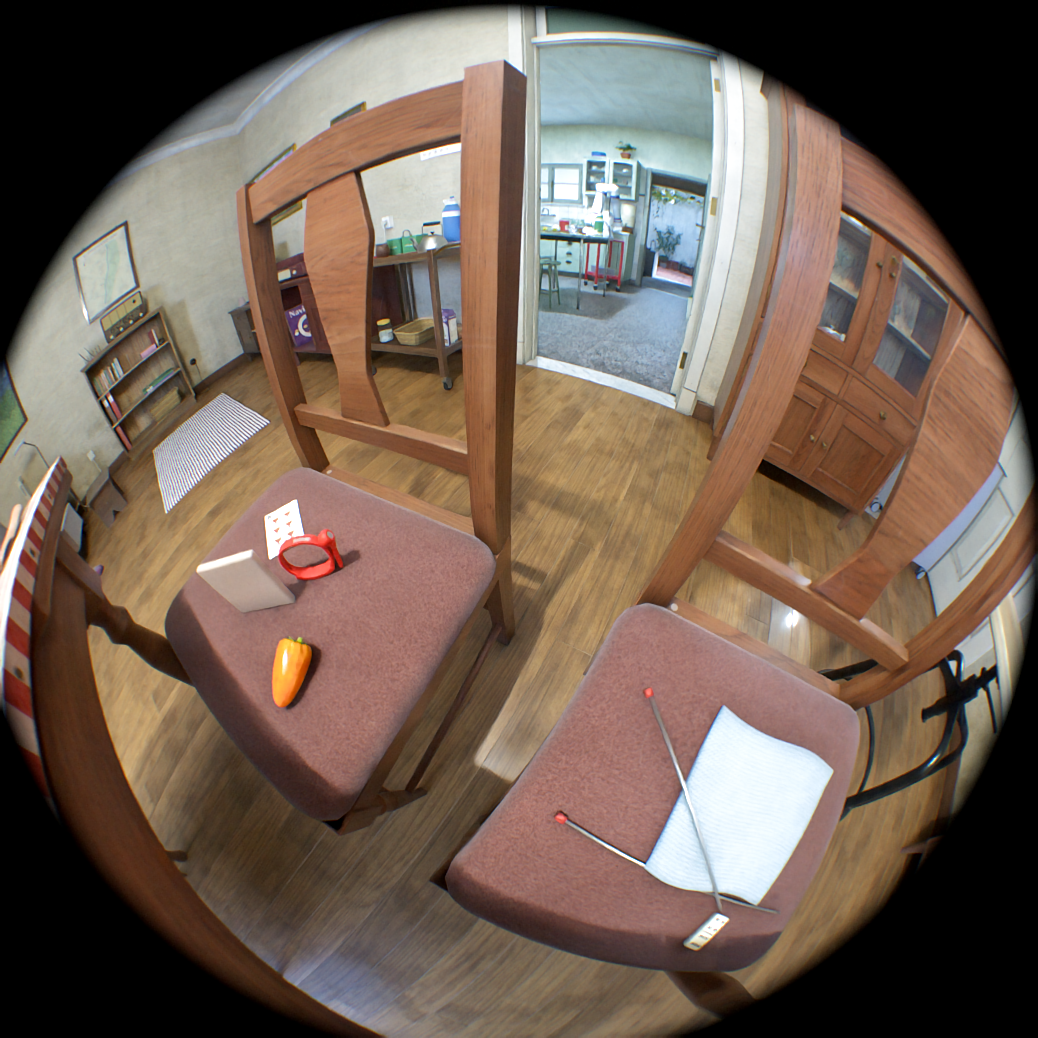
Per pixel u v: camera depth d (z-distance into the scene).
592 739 0.268
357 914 0.340
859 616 0.205
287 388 0.421
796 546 0.956
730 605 0.835
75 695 0.073
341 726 0.271
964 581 0.434
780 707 0.258
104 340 0.869
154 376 1.564
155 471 1.378
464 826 0.527
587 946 0.125
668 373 1.761
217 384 2.164
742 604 0.833
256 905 0.268
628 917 0.142
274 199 0.178
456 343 1.428
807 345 0.128
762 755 0.222
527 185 0.930
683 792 0.218
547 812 0.226
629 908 0.150
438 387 1.585
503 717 0.688
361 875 0.420
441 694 0.721
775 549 0.951
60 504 0.128
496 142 0.111
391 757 0.310
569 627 0.823
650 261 4.832
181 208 0.738
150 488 1.268
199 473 1.276
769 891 0.115
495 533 0.411
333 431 0.440
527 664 0.767
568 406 1.451
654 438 1.313
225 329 2.053
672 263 7.356
